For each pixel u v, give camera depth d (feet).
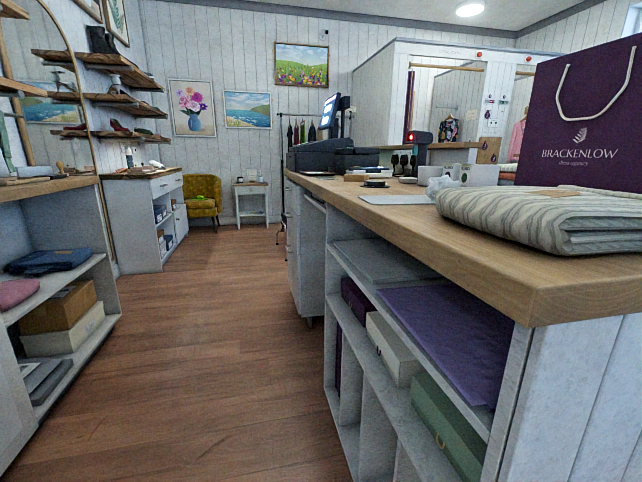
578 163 1.977
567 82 2.012
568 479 1.141
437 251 1.201
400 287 2.248
